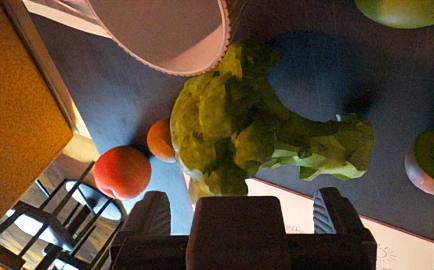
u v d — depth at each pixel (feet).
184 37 0.959
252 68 1.025
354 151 1.154
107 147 2.233
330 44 1.116
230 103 0.979
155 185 2.328
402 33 1.009
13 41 3.583
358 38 1.067
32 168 4.201
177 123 1.096
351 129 1.178
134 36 0.932
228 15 0.728
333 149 1.157
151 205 0.674
